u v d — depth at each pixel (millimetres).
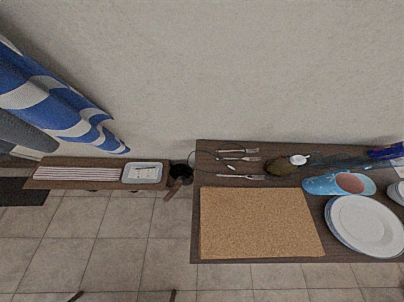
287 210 417
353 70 246
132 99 329
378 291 949
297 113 375
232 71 251
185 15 174
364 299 925
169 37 198
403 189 476
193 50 216
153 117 404
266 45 207
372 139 534
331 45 205
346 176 395
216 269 960
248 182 470
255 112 373
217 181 465
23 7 169
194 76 263
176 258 978
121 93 310
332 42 201
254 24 182
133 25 185
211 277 937
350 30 187
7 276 887
